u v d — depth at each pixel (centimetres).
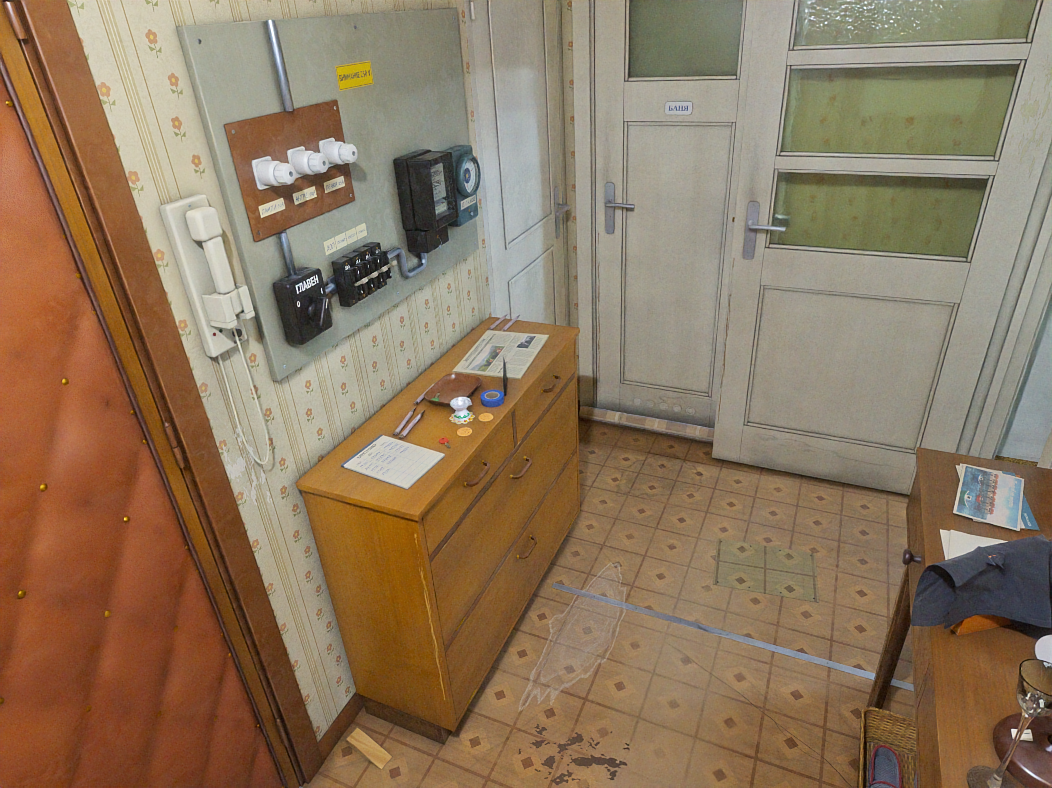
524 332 222.6
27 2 93.4
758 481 284.1
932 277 229.5
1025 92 196.8
